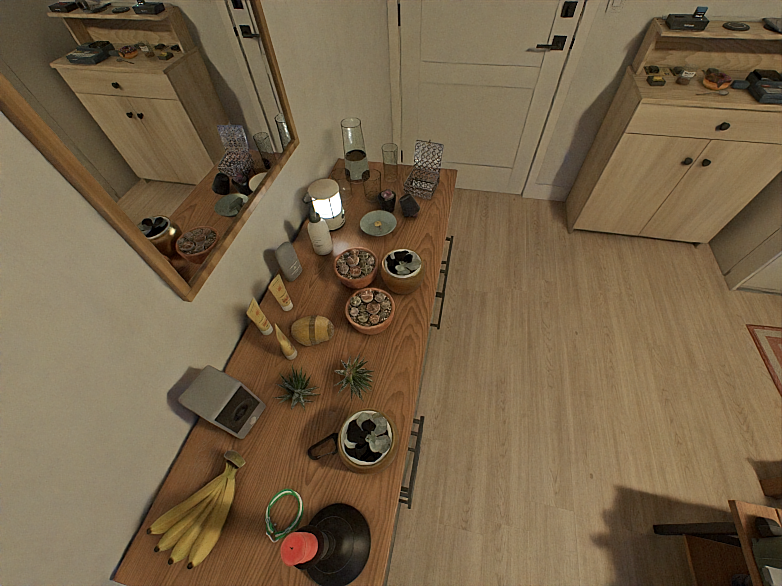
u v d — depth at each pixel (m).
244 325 0.954
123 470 0.636
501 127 2.196
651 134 1.690
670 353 1.779
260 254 0.978
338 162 1.388
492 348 1.834
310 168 1.207
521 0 1.681
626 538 1.334
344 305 0.971
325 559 0.578
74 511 0.556
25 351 0.456
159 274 0.639
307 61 1.071
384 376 0.842
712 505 1.387
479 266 2.173
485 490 1.448
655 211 2.019
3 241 0.417
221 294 0.836
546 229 2.344
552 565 1.295
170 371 0.712
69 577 0.565
